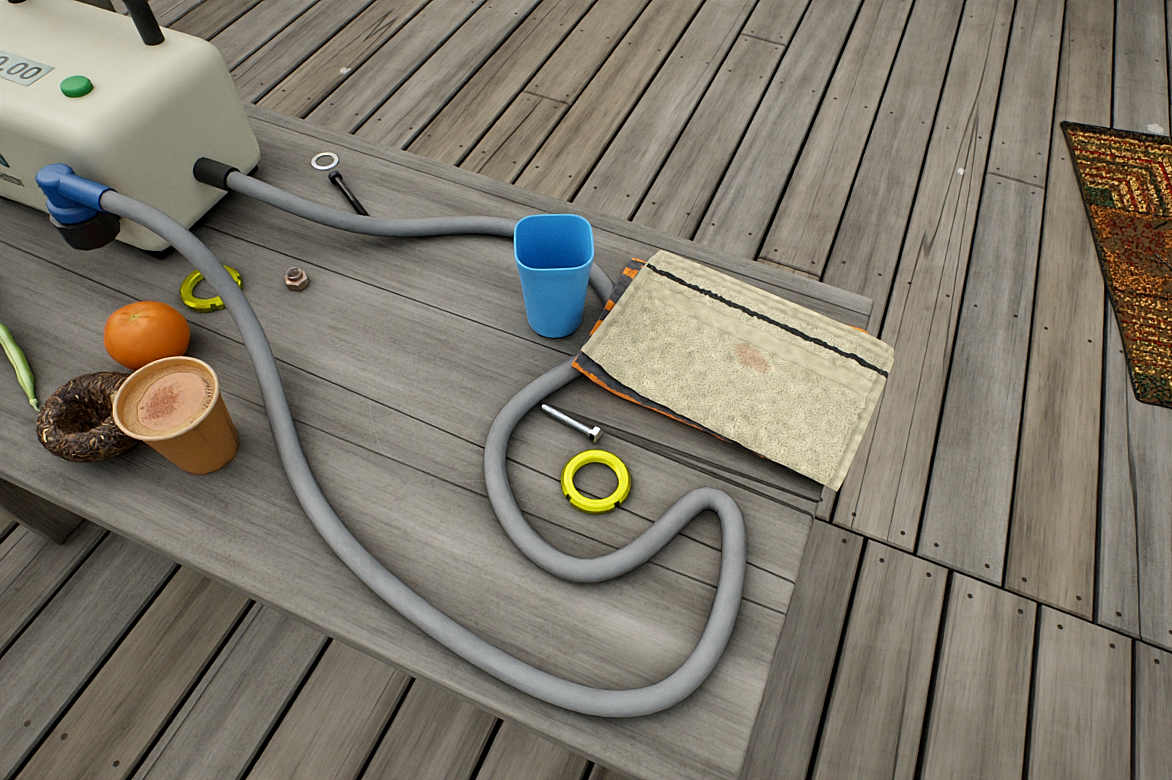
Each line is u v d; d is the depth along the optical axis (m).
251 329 0.600
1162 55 2.101
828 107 1.909
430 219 0.722
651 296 0.660
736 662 0.510
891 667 1.115
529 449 0.601
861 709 1.080
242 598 1.146
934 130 1.873
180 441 0.526
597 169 1.742
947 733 1.065
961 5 2.224
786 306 0.670
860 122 1.878
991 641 1.142
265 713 1.053
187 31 2.020
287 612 0.530
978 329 1.499
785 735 1.058
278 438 0.577
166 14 2.066
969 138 1.856
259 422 0.608
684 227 1.641
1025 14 2.207
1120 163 1.816
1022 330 1.501
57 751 1.017
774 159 1.782
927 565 1.209
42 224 0.728
